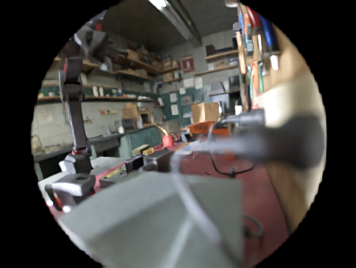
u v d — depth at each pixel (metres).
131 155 2.253
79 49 0.204
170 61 3.500
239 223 0.105
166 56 3.535
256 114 0.207
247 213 0.223
